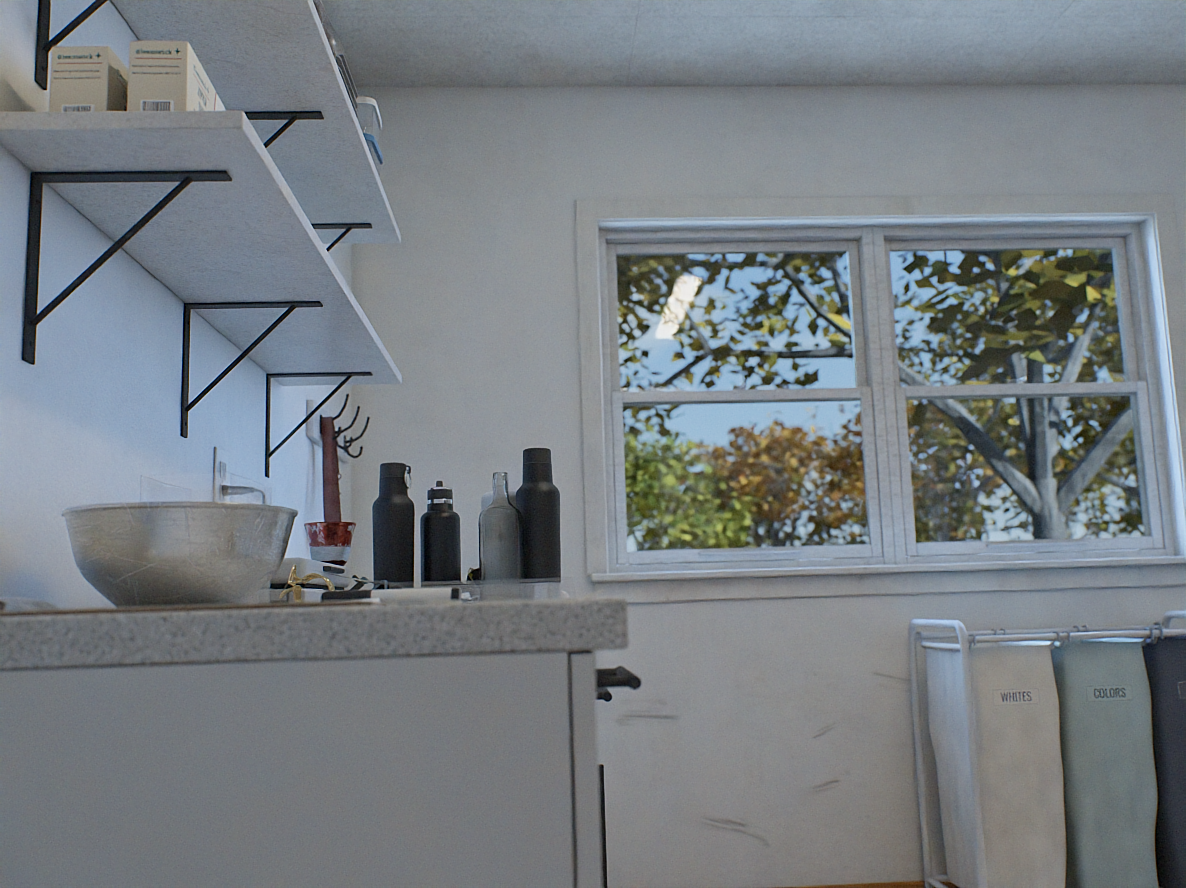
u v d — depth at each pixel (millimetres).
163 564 1095
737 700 3250
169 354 1672
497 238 3417
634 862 3167
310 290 1700
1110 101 3599
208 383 1868
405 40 3187
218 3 1479
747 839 3194
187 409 1729
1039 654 2877
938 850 3219
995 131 3561
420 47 3229
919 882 3191
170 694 785
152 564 1094
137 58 1163
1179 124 3600
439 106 3470
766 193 3487
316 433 2681
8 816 768
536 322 3385
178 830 772
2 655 783
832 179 3506
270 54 1618
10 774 772
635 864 3166
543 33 3173
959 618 3322
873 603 3315
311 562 1581
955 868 3002
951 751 2983
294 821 777
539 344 3375
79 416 1338
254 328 1912
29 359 1201
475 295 3386
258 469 2188
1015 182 3539
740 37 3231
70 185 1263
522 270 3406
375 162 2234
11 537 1159
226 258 1536
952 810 2981
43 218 1252
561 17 3090
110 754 777
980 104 3572
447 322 3369
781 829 3203
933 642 3307
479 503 3294
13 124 1117
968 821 2887
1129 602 3358
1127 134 3585
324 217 2286
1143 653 2956
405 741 790
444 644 801
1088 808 2829
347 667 795
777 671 3269
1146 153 3579
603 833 1536
